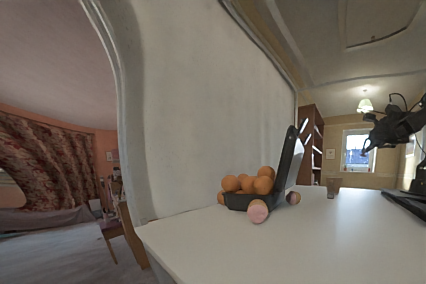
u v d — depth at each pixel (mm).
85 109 1725
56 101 1597
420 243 233
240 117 653
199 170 503
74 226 1942
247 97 678
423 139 793
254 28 792
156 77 308
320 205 563
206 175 537
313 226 346
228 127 604
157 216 398
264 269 191
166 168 401
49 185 1931
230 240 275
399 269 172
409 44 956
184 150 448
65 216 1922
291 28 951
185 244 254
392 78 1451
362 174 3098
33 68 1225
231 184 454
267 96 834
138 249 1119
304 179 1756
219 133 570
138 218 325
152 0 262
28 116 1900
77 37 926
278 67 867
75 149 2175
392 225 335
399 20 812
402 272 165
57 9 833
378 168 2887
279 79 934
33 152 1900
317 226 345
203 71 435
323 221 380
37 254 1180
